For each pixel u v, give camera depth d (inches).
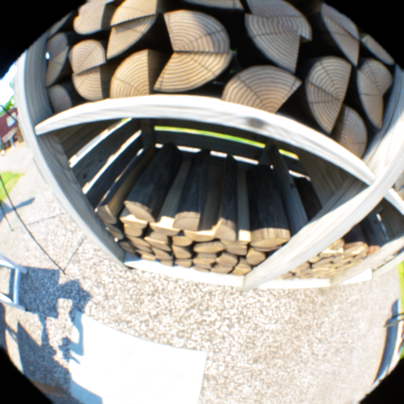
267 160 33.37
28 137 5.60
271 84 5.42
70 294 25.52
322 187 13.71
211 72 5.54
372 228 21.38
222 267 27.15
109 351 19.65
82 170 16.71
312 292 34.53
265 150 32.01
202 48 4.37
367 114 4.16
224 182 20.32
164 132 33.64
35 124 5.23
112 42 3.25
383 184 5.56
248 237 18.88
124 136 25.25
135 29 2.88
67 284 26.83
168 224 18.63
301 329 27.58
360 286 34.69
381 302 27.57
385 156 4.53
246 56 7.15
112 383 13.50
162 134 34.12
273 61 4.37
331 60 2.84
